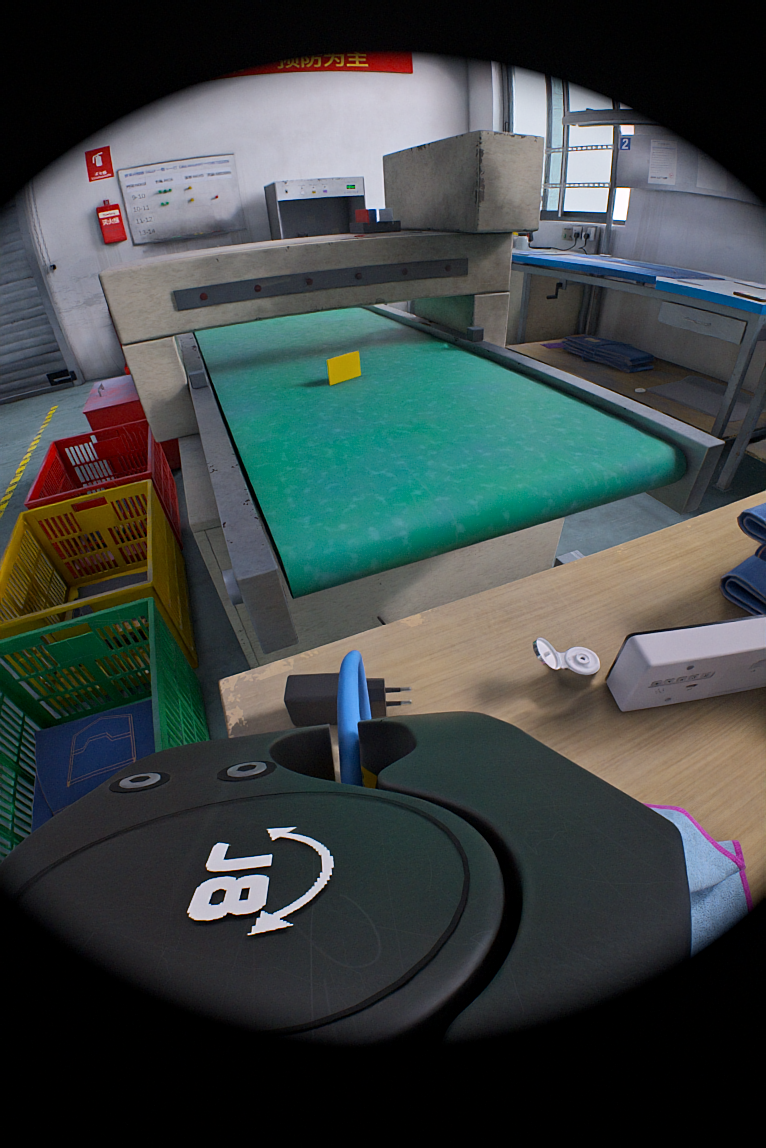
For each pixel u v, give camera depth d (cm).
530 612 40.7
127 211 310.9
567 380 84.2
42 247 301.4
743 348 159.4
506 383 88.8
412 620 40.6
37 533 139.3
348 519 53.7
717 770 28.0
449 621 40.3
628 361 254.0
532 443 67.3
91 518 144.3
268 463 66.2
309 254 89.0
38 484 152.2
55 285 322.4
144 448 196.0
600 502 61.6
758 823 24.7
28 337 330.3
